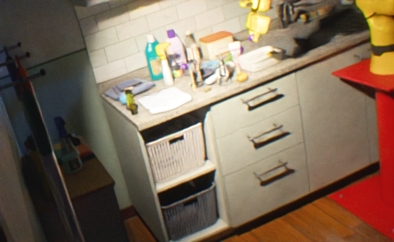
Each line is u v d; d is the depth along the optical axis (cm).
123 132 219.5
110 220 153.6
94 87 244.4
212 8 244.1
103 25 235.9
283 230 210.3
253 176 206.4
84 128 249.0
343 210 207.6
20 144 244.9
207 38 237.2
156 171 203.7
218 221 218.5
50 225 150.1
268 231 213.5
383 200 199.1
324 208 214.0
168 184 203.4
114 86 239.6
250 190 208.1
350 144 212.9
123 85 230.9
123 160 243.6
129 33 239.3
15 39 231.2
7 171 79.7
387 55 173.5
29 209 107.6
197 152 216.1
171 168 215.2
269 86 196.4
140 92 223.5
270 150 204.7
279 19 244.6
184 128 216.3
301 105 202.0
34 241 82.5
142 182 215.5
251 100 191.5
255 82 192.4
